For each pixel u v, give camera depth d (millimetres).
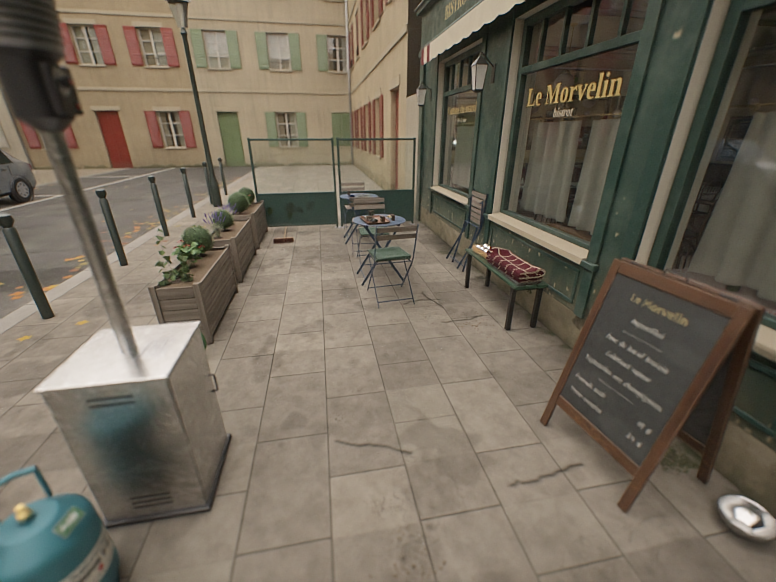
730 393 1499
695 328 1444
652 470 1544
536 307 3115
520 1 2892
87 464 1439
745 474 1717
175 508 1623
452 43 4324
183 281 2900
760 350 1576
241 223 4763
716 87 1797
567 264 2847
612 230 2394
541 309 3267
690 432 1761
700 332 1427
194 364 1621
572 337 2875
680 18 1852
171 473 1537
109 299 1368
